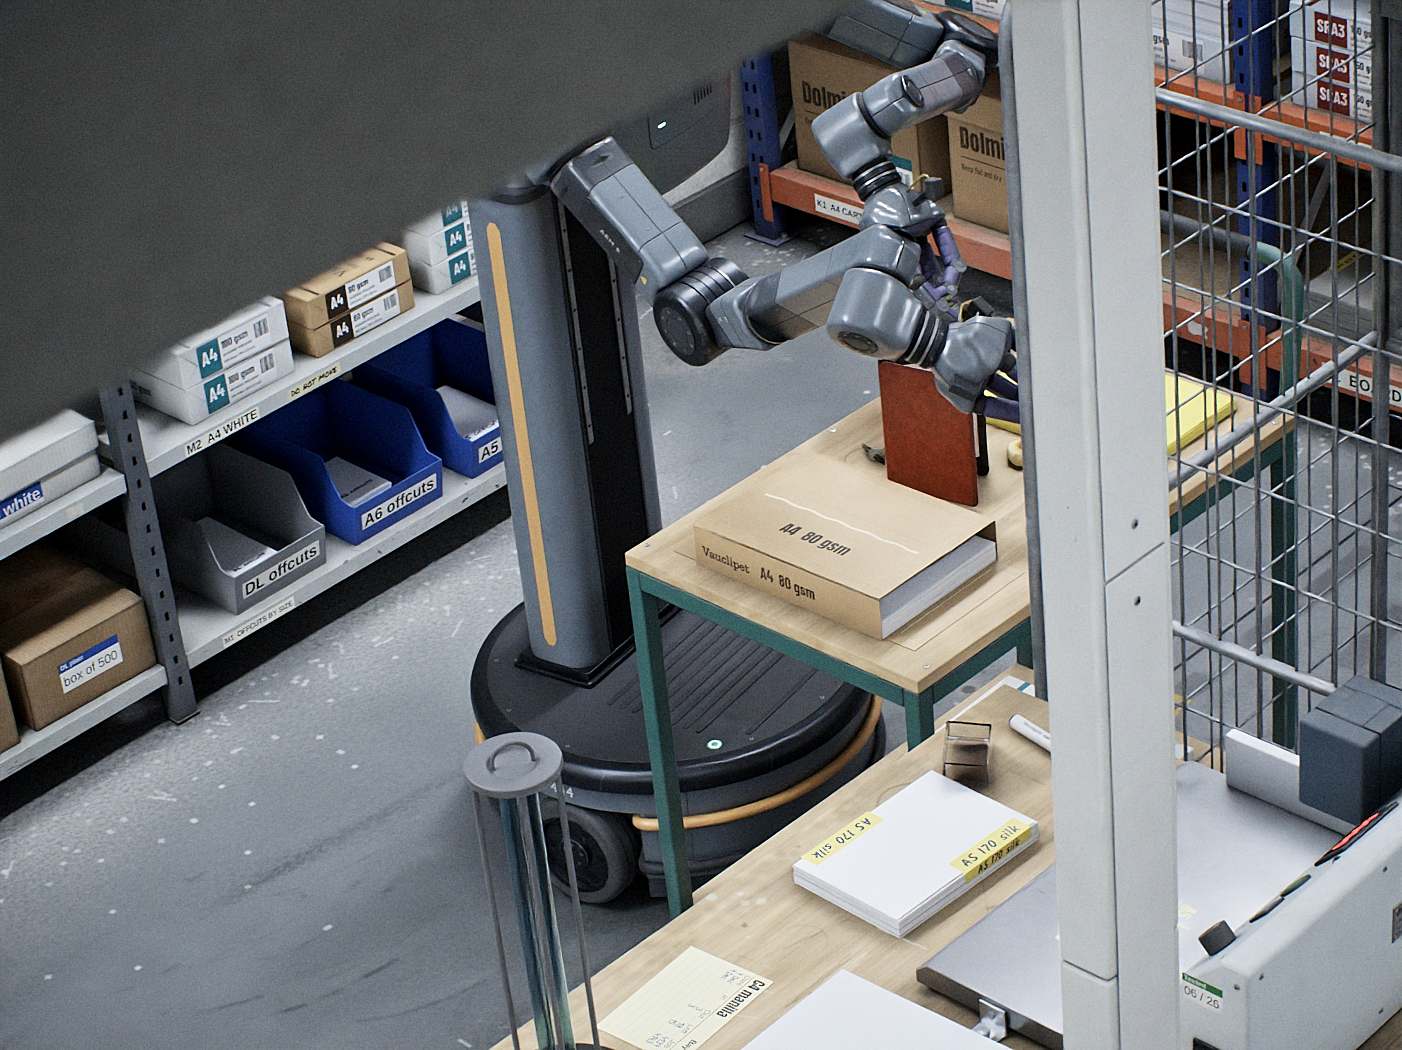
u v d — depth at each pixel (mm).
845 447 4266
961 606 3920
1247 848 3295
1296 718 3506
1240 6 5436
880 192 4203
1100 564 2308
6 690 5042
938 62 4361
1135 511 2317
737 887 3386
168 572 5183
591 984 3275
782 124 6633
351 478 5640
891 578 3883
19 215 403
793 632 3923
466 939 4750
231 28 425
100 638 5147
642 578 4093
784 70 6589
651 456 4805
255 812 5069
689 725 4683
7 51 406
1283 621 4364
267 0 429
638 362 4722
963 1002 3173
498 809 4835
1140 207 2211
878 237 3690
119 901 4906
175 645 5240
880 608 3885
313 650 5446
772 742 4633
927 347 3675
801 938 3304
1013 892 3333
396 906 4833
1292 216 3205
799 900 3357
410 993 4657
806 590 3934
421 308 5433
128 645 5192
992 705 3617
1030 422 3596
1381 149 3958
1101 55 2128
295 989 4688
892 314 3662
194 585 5405
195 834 5034
